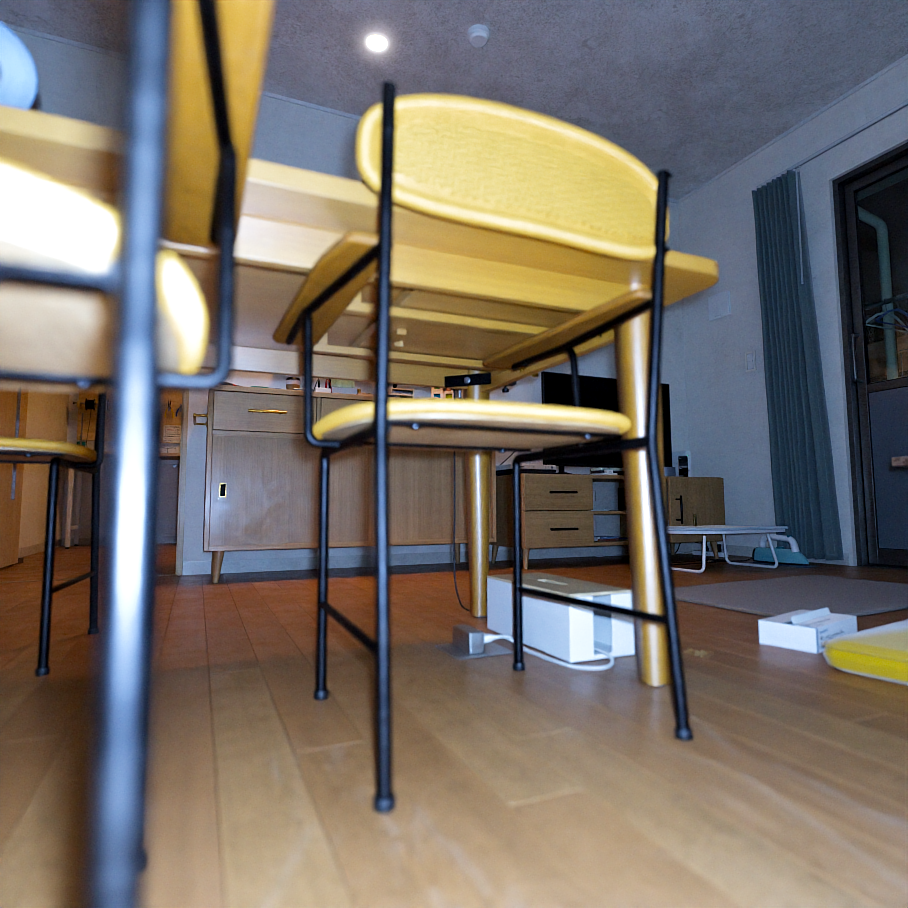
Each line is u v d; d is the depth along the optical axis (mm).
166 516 5110
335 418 773
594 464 3357
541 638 1241
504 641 1336
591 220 782
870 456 2948
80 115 2669
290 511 2498
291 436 2523
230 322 441
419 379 1621
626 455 1055
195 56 396
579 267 975
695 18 2572
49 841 543
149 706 205
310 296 848
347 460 2614
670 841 538
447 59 2800
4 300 304
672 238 4060
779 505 3212
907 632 1062
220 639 1370
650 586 1004
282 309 1174
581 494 2972
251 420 2461
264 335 1351
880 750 734
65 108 2647
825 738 773
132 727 196
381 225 662
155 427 218
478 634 1215
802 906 450
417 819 578
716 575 2568
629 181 818
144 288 221
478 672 1088
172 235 656
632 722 833
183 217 615
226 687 1004
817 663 1138
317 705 911
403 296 1062
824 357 3109
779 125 3300
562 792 631
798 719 842
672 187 3938
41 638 1086
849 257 3076
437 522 2780
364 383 3095
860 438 2999
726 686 996
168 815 588
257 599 1962
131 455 210
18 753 738
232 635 1412
